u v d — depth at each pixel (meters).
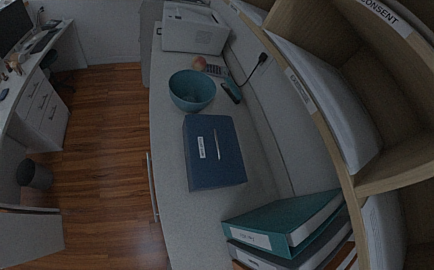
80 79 1.350
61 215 0.768
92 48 1.300
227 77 0.684
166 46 0.685
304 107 0.434
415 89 0.080
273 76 0.544
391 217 0.113
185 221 0.406
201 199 0.453
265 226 0.259
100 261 0.752
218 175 0.413
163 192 0.423
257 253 0.270
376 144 0.171
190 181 0.411
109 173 1.104
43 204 0.723
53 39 0.656
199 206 0.441
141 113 1.465
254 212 0.437
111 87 1.466
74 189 0.916
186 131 0.451
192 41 0.702
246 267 0.321
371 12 0.057
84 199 0.923
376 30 0.079
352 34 0.188
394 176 0.065
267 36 0.186
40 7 0.513
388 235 0.094
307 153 0.439
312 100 0.136
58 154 0.958
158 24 0.847
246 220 0.361
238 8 0.231
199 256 0.368
